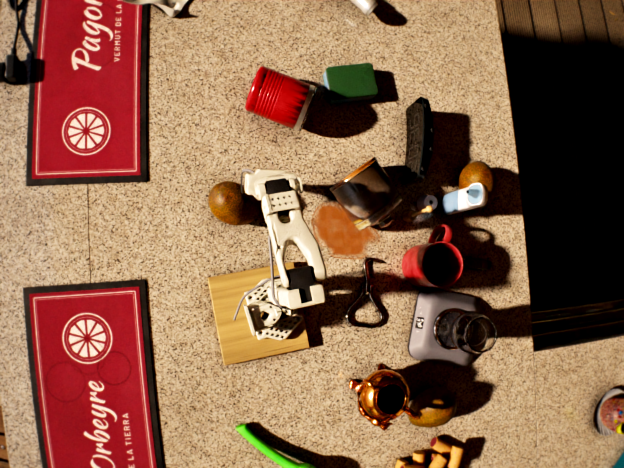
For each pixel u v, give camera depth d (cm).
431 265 96.8
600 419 102.3
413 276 91.4
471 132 101.6
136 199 87.2
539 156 211.6
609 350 104.2
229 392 87.4
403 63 100.0
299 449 88.9
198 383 86.4
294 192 70.1
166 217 88.0
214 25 92.8
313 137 94.7
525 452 97.9
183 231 88.3
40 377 80.6
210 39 92.4
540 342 141.7
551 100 215.8
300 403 89.7
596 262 213.2
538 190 209.9
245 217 85.4
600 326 146.6
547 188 211.0
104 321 83.8
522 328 100.1
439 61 101.7
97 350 83.1
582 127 218.3
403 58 100.1
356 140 96.4
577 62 221.3
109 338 83.7
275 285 72.7
